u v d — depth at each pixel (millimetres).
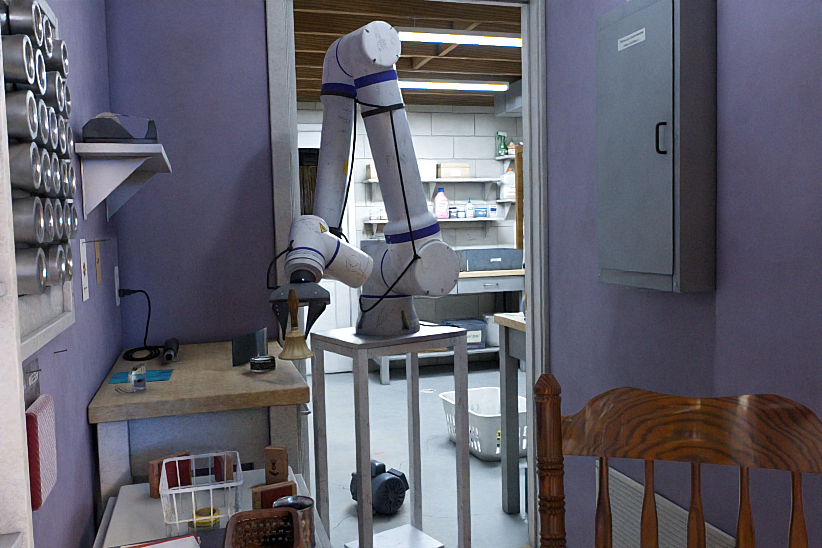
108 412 1464
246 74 2235
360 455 1976
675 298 1883
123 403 1473
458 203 6286
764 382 1597
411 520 2437
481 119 6302
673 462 1922
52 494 1103
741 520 1005
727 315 1700
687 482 1870
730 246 1680
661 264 1755
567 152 2395
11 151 867
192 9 2177
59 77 1088
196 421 1543
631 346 2087
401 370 6118
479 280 5732
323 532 1219
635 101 1828
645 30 1775
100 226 1790
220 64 2210
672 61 1683
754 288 1613
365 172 6027
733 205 1665
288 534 962
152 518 1246
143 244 2176
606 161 1970
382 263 2035
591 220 2268
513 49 4706
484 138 6321
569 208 2398
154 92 2160
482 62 5079
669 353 1918
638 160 1827
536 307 2607
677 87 1677
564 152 2414
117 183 1546
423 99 6137
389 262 2005
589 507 2359
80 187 1508
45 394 1026
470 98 6261
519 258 5913
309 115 5863
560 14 2398
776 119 1530
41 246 1026
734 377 1686
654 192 1769
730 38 1650
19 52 857
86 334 1497
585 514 2387
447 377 5791
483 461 3727
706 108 1694
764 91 1559
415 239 1913
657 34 1730
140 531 1193
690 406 1045
